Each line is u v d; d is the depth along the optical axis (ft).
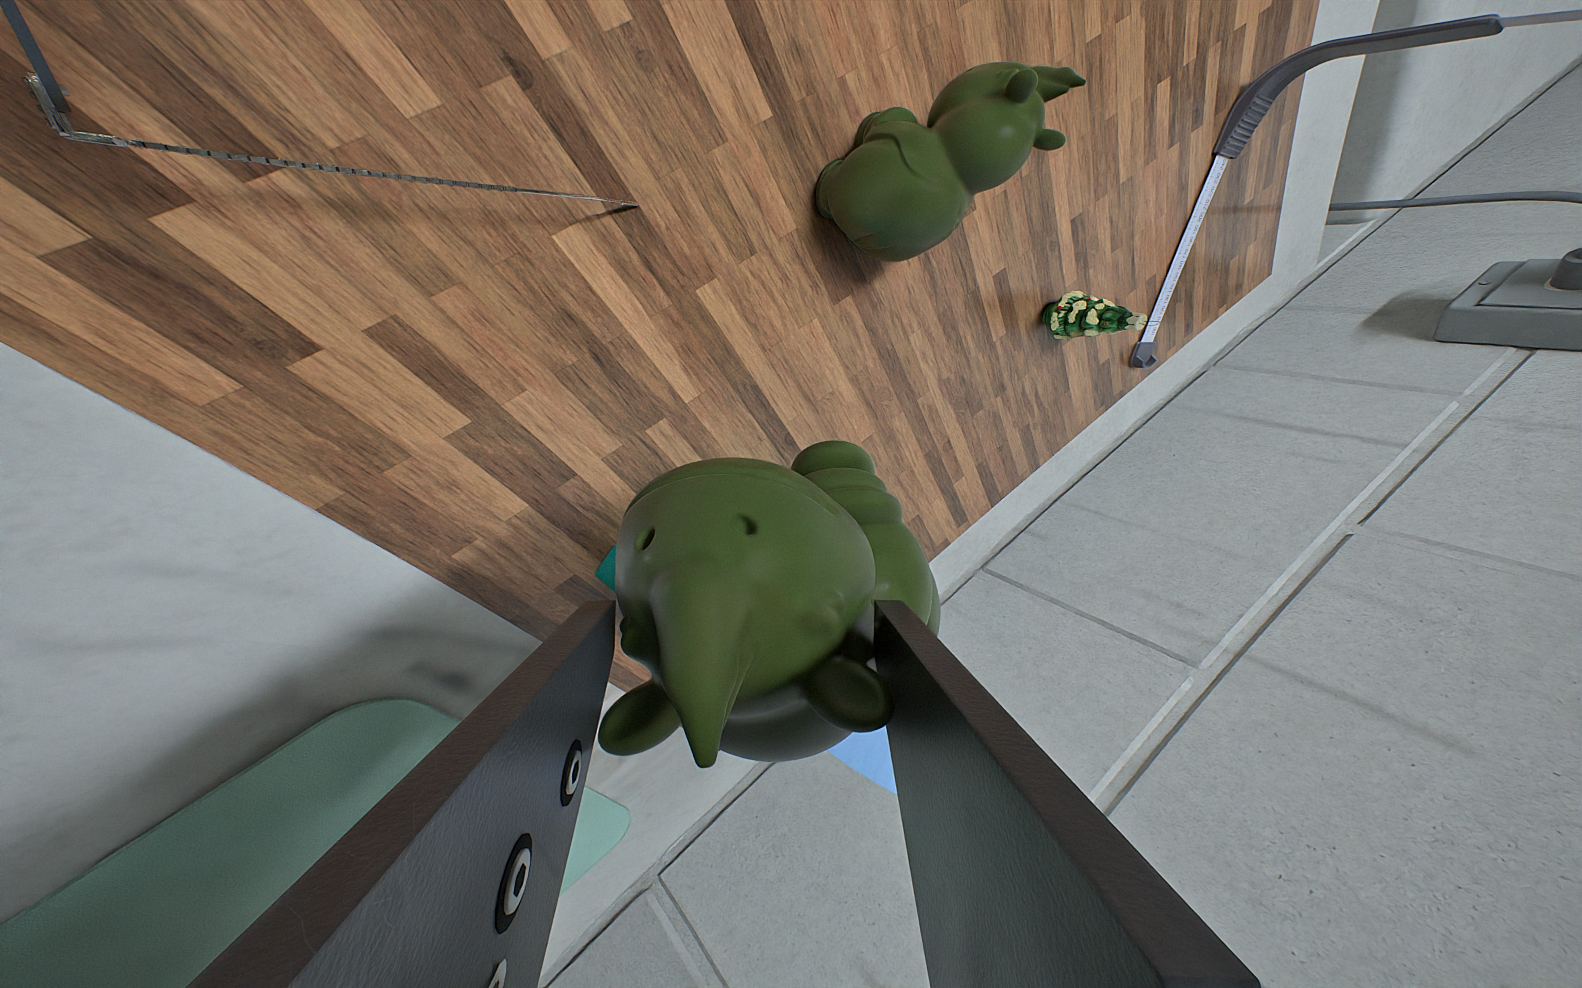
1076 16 1.161
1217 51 1.431
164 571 0.726
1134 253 1.578
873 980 1.439
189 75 0.596
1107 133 1.336
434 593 0.903
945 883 0.229
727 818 1.787
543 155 0.763
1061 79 0.875
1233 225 1.796
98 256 0.606
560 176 0.781
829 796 1.738
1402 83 2.079
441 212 0.728
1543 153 2.854
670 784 1.373
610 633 0.333
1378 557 1.766
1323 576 1.769
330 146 0.659
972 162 0.880
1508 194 1.996
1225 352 2.568
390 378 0.761
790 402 1.132
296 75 0.630
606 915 1.728
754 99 0.882
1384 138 2.191
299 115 0.640
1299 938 1.294
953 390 1.391
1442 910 1.273
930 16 0.992
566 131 0.767
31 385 0.619
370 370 0.747
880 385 1.250
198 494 0.713
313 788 0.910
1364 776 1.435
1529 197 1.972
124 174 0.596
